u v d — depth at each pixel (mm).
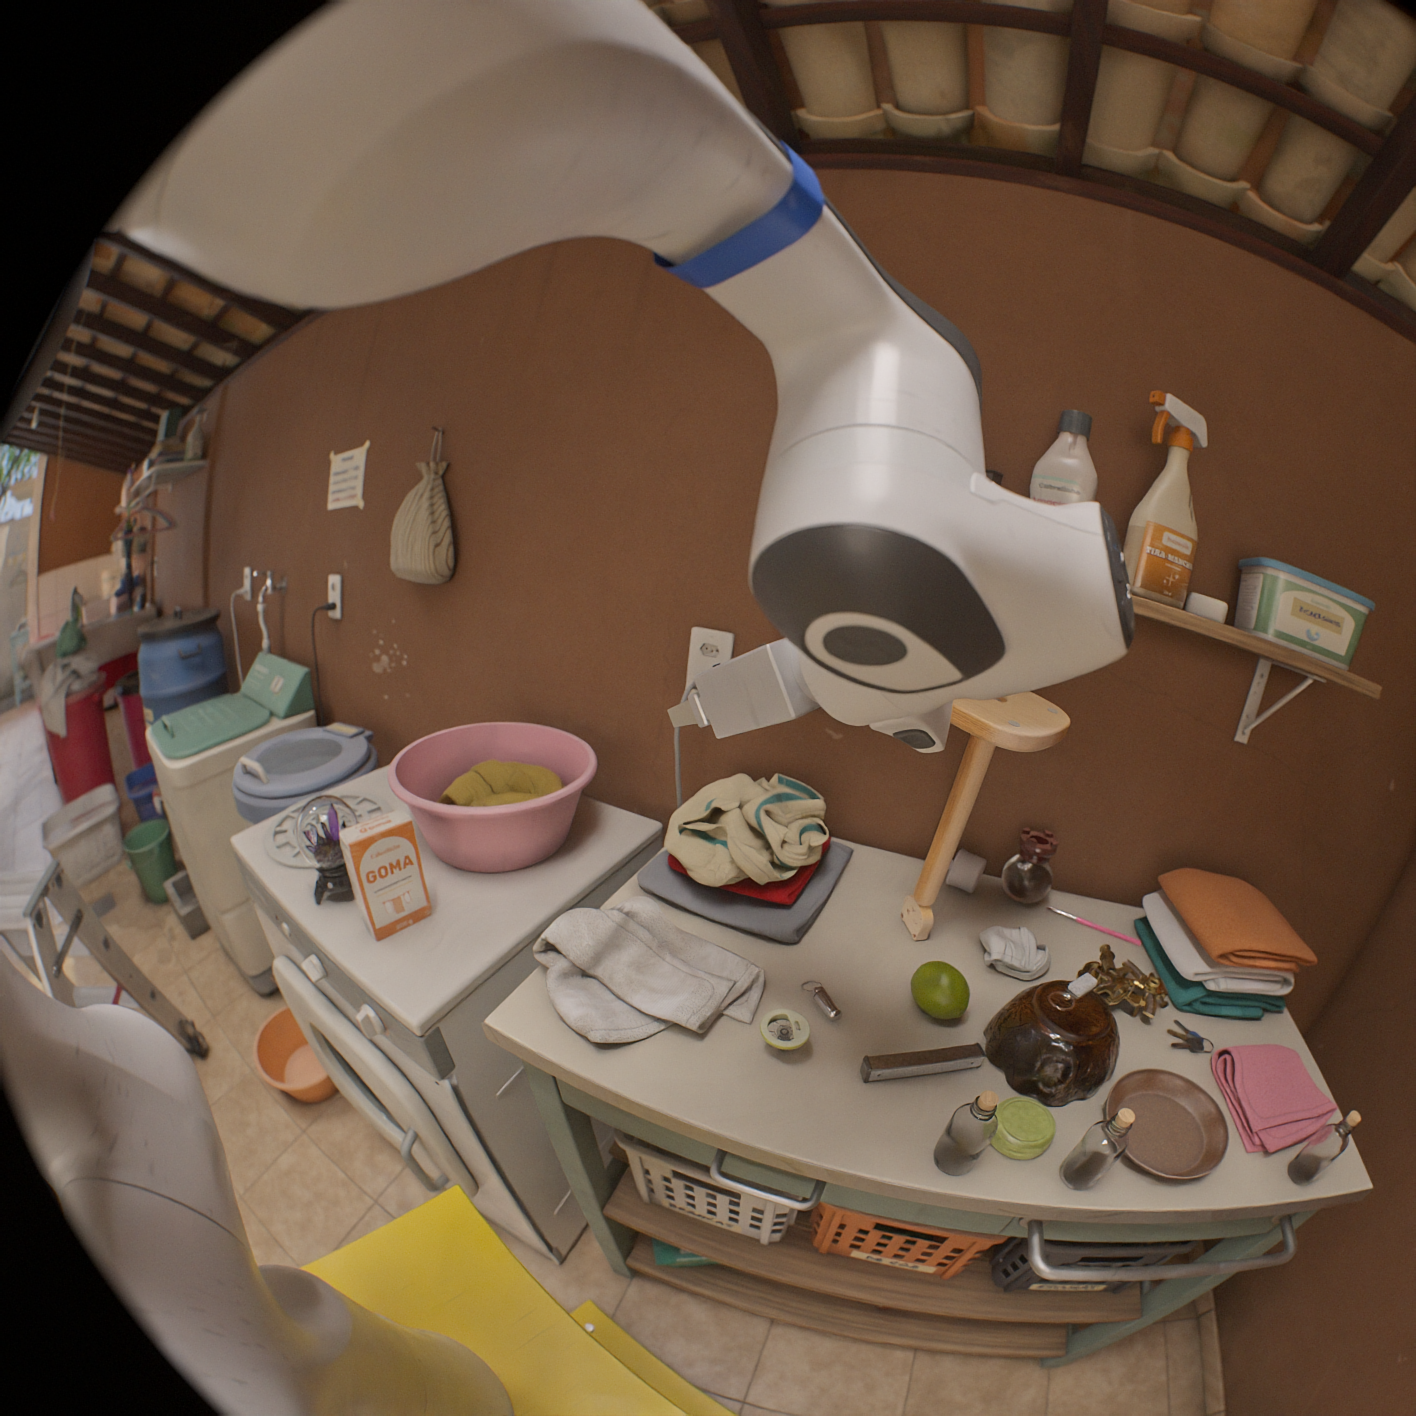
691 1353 617
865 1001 591
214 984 830
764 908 690
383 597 1003
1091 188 570
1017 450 711
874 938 702
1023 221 580
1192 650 746
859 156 615
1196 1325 675
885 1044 534
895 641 203
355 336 799
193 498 1144
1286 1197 337
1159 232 537
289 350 836
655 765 976
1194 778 803
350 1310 94
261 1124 602
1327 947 836
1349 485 602
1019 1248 563
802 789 863
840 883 809
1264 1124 416
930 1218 433
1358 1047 722
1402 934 711
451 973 503
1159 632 749
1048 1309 538
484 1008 537
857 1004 584
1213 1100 452
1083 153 507
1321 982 860
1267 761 768
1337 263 475
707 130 84
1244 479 649
